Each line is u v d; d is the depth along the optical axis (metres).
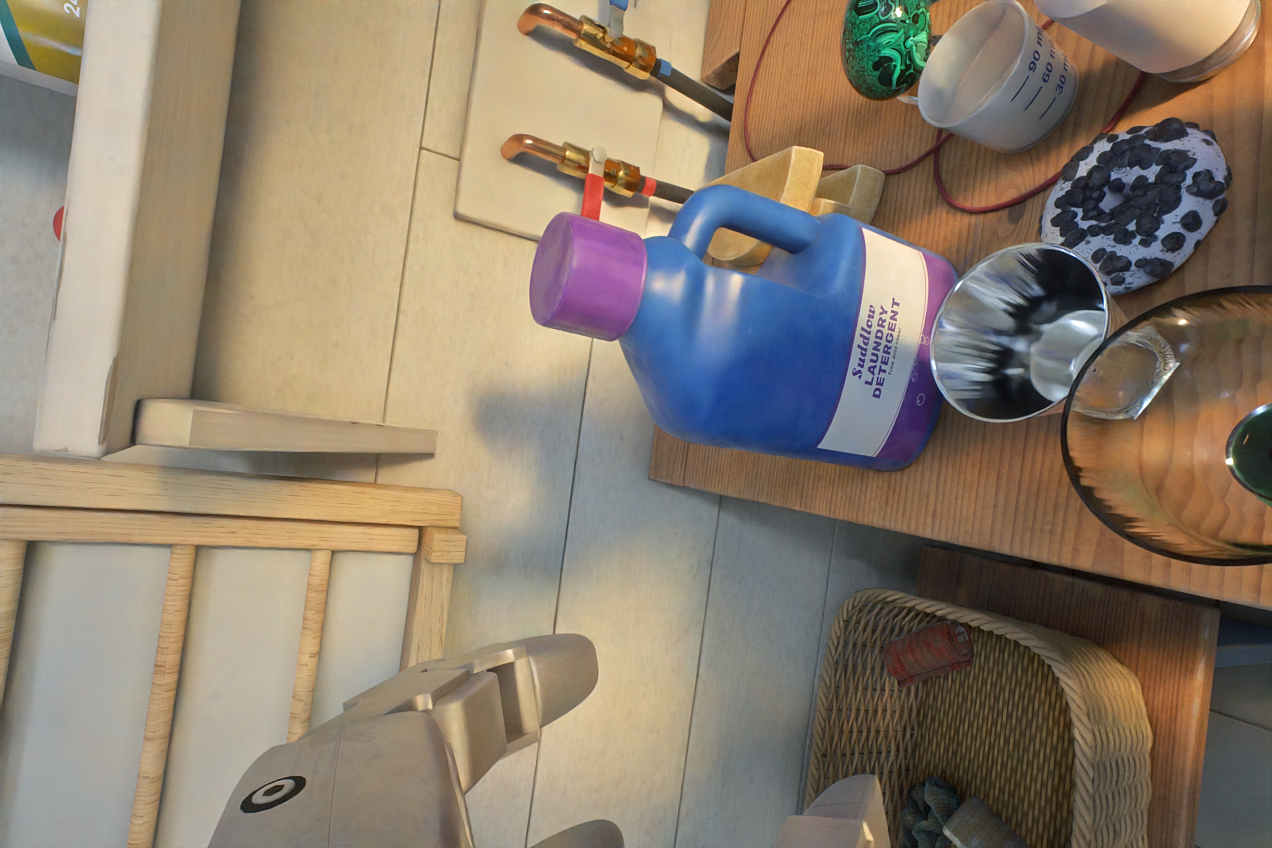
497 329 0.651
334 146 0.569
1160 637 0.699
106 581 0.500
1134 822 0.659
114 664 0.505
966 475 0.409
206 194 0.462
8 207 0.472
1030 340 0.341
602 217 0.678
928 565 0.945
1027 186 0.396
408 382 0.612
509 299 0.655
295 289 0.561
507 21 0.618
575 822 0.730
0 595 0.454
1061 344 0.346
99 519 0.472
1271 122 0.302
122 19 0.260
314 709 0.577
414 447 0.556
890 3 0.408
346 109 0.572
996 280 0.315
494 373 0.652
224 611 0.539
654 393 0.362
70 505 0.462
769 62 0.635
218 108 0.468
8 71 0.355
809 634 0.890
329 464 0.583
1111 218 0.331
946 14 0.462
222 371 0.539
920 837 0.808
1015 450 0.384
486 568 0.660
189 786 0.535
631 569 0.746
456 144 0.622
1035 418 0.376
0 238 0.471
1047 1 0.287
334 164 0.570
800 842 0.114
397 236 0.599
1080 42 0.380
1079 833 0.582
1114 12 0.275
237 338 0.542
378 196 0.589
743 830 0.853
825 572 0.898
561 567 0.702
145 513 0.489
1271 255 0.296
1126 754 0.650
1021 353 0.342
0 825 0.480
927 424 0.422
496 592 0.667
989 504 0.394
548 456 0.686
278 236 0.552
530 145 0.597
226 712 0.544
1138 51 0.300
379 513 0.563
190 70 0.343
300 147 0.556
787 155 0.455
